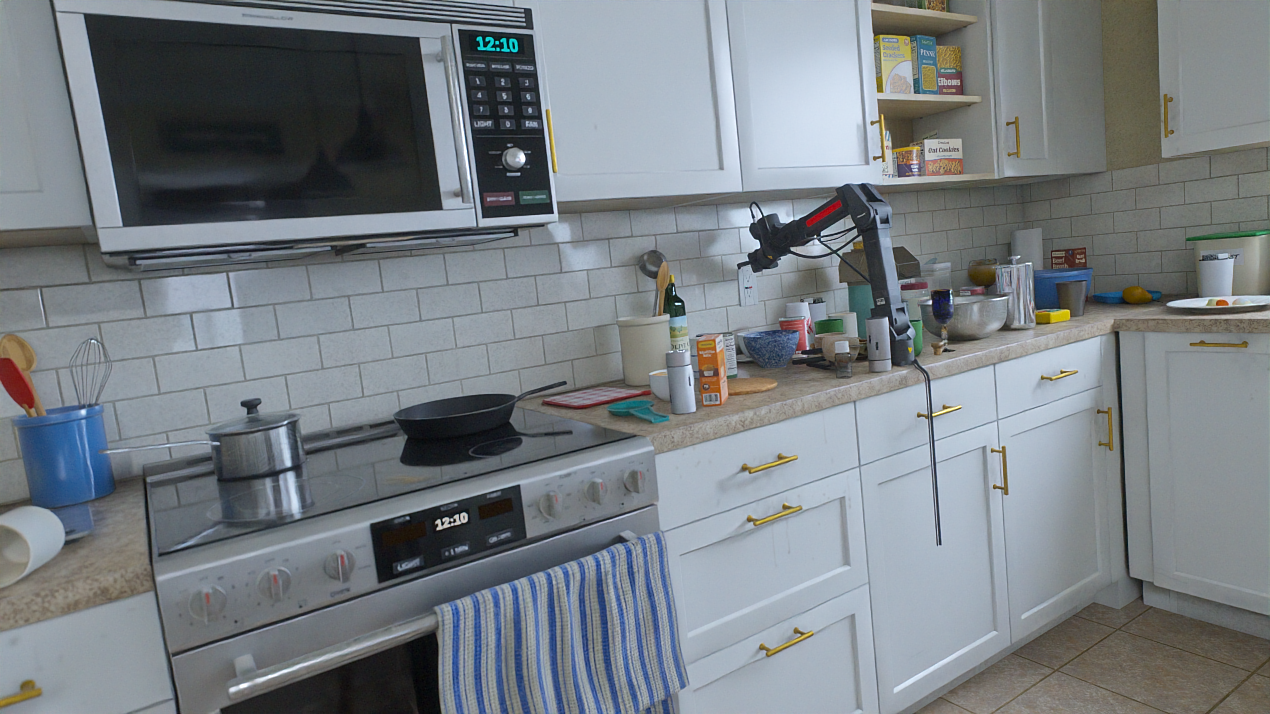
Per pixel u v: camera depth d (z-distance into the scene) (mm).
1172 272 2717
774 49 1968
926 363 1860
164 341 1541
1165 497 2260
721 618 1542
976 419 1963
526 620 1176
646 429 1462
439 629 1110
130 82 1175
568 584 1220
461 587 1201
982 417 1976
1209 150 2321
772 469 1592
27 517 994
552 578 1206
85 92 1133
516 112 1494
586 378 2061
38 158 1174
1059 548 2208
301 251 1411
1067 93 2690
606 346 2091
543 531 1268
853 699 1760
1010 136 2516
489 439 1514
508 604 1167
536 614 1189
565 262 2016
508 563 1242
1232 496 2127
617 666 1271
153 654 1013
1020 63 2544
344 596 1103
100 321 1485
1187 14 2306
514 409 1826
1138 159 2759
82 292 1468
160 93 1196
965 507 1963
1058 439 2186
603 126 1707
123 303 1503
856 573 1740
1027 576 2125
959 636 1967
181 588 993
